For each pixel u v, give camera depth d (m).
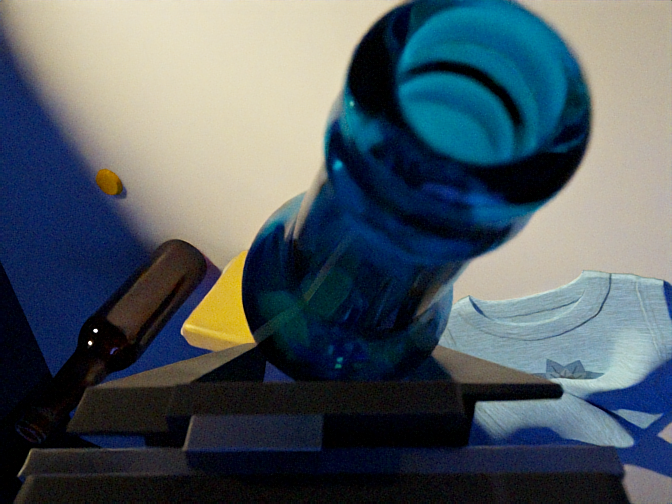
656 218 0.388
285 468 0.089
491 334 0.503
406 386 0.095
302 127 0.445
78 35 0.467
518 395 0.099
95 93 0.500
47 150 0.570
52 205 0.624
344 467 0.089
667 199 0.377
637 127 0.355
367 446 0.097
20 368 1.432
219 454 0.087
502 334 0.498
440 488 0.085
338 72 0.405
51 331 0.811
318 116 0.433
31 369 1.473
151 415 0.098
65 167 0.577
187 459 0.088
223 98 0.454
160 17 0.429
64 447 2.835
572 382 0.485
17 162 0.600
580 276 0.436
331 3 0.376
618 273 0.423
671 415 0.492
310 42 0.398
